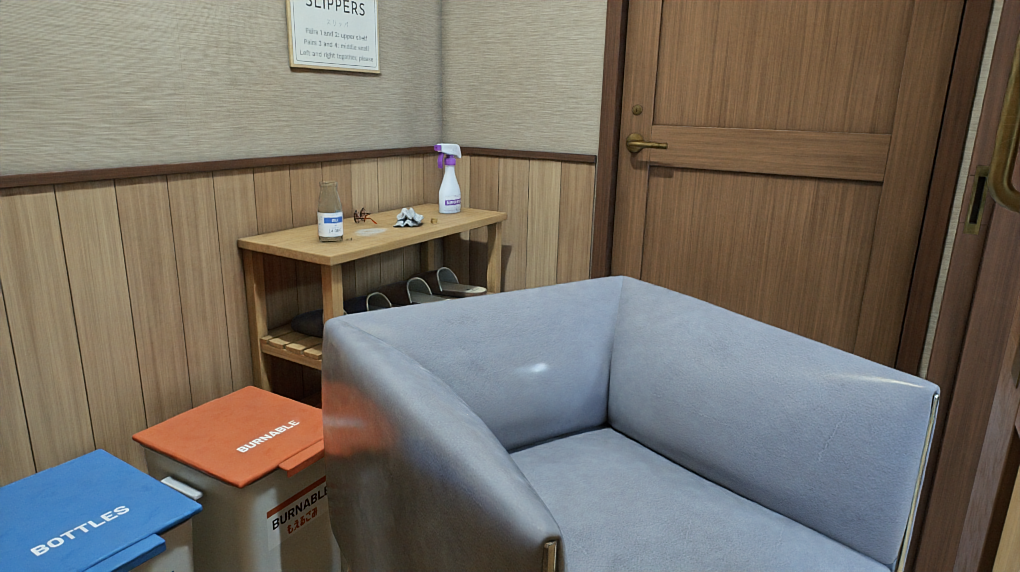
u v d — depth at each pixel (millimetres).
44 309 1196
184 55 1355
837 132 1588
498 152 2028
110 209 1269
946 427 1331
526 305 1272
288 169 1621
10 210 1125
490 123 2040
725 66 1691
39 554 941
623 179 1886
